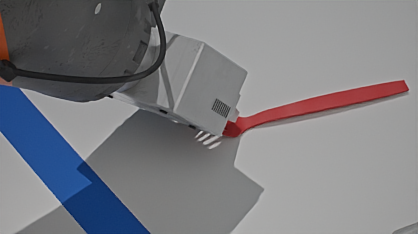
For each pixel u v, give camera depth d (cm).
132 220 73.2
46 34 53.3
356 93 80.5
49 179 75.6
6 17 51.2
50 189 75.0
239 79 68.4
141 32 61.7
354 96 80.3
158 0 67.3
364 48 84.6
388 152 77.3
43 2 51.7
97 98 63.1
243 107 80.3
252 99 80.9
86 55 58.2
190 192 74.9
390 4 88.2
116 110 80.2
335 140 78.1
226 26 86.3
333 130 78.7
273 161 76.7
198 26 86.3
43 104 80.6
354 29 86.1
